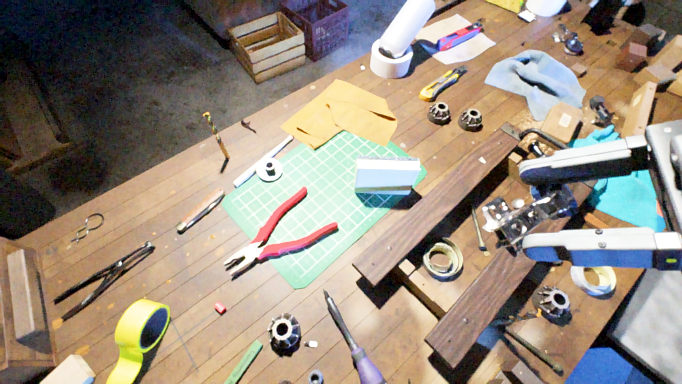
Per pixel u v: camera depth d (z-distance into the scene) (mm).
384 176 546
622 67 803
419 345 471
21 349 406
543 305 485
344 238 555
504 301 457
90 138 1770
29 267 458
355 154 651
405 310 496
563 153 256
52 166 1668
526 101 743
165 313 471
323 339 473
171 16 2394
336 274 524
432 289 479
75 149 1728
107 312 488
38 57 2122
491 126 701
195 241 550
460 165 582
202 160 640
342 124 681
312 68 2109
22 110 1794
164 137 1782
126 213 576
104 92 1960
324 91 748
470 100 742
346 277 522
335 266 531
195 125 1832
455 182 562
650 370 543
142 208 581
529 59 782
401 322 487
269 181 614
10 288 436
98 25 2320
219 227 564
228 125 1836
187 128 1819
